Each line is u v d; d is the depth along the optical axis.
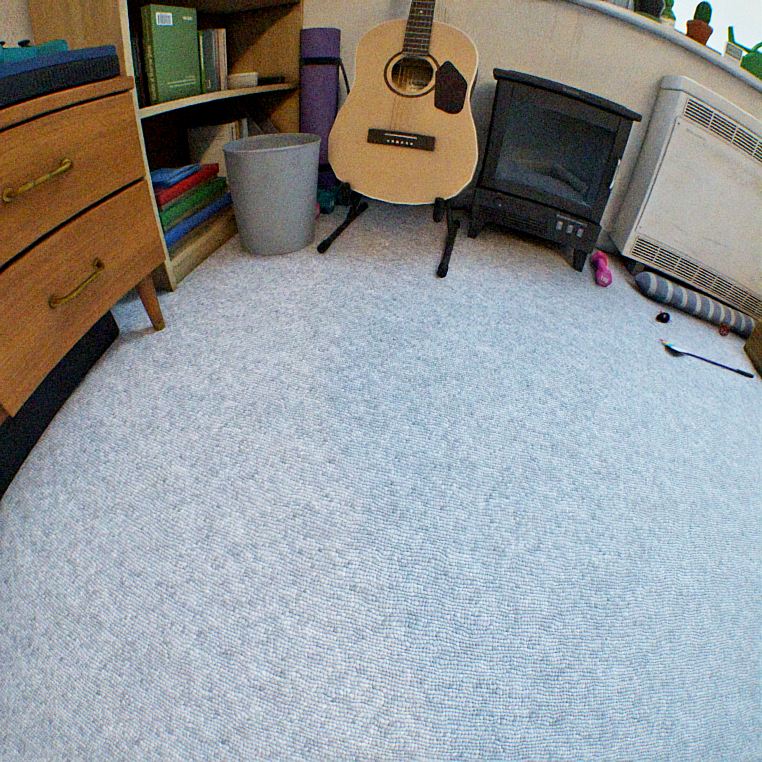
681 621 0.299
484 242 0.973
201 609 0.325
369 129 0.685
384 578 0.374
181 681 0.260
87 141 0.295
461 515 0.432
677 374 0.652
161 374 0.561
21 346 0.299
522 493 0.455
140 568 0.343
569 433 0.527
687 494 0.441
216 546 0.381
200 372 0.570
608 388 0.603
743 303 0.832
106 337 0.579
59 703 0.195
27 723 0.160
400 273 0.808
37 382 0.334
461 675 0.293
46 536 0.337
